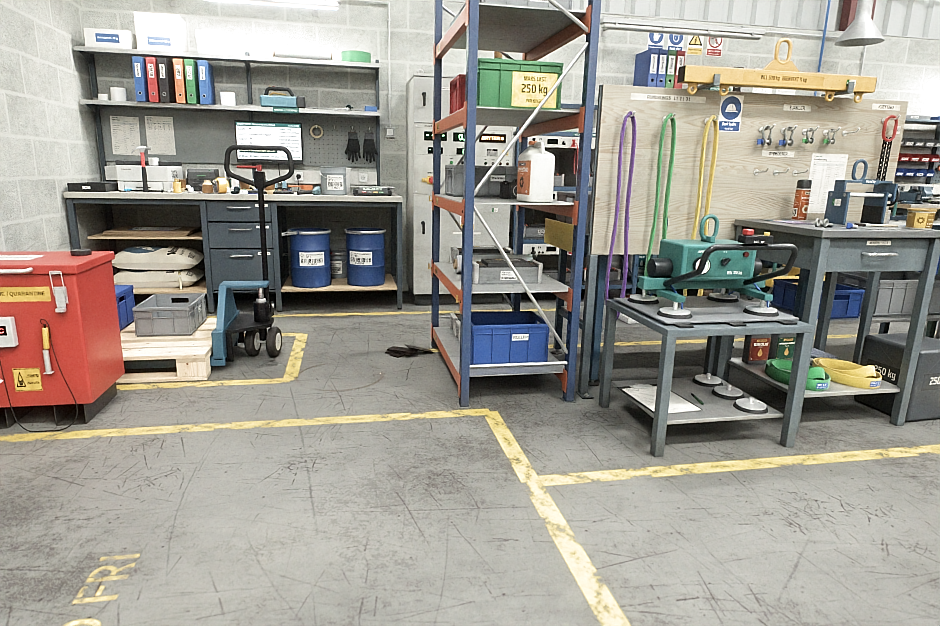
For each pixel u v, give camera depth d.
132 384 3.043
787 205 3.028
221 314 3.292
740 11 5.645
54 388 2.488
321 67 4.961
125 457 2.283
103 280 2.677
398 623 1.479
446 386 3.118
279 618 1.486
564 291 2.849
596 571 1.690
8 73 3.533
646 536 1.860
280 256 4.982
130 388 2.987
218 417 2.667
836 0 5.802
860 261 2.520
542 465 2.297
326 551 1.750
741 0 5.622
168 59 4.736
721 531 1.895
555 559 1.738
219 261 4.476
